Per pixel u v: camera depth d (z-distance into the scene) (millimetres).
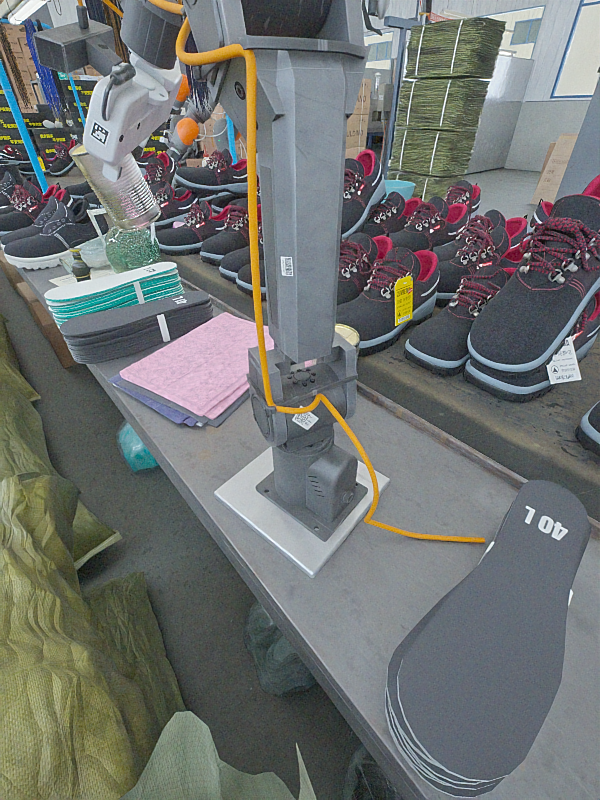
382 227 1062
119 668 525
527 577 290
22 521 616
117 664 526
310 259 242
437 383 589
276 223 227
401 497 416
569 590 282
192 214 1116
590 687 278
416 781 240
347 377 318
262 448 479
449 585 339
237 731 818
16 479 657
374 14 4854
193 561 1128
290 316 264
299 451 343
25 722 350
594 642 302
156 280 809
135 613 818
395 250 670
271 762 778
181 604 1030
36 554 574
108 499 1312
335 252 248
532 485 361
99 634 576
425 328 599
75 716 367
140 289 786
